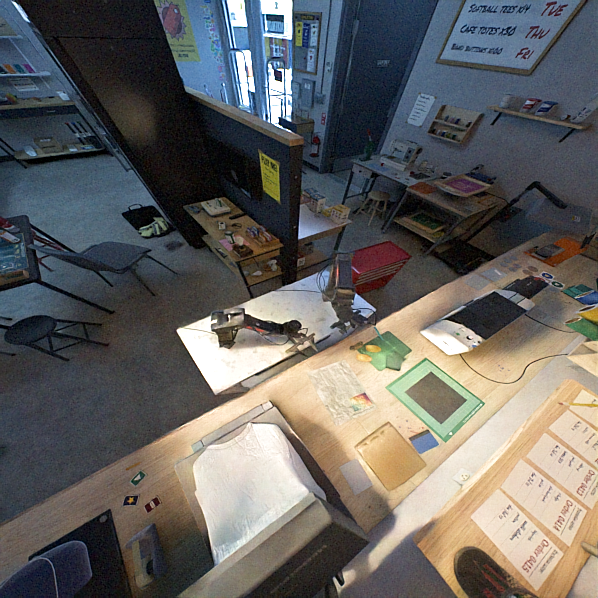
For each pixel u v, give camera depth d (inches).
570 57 58.28
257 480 24.75
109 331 75.46
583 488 17.33
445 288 52.46
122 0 40.24
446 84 79.70
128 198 127.92
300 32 108.17
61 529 26.21
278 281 92.49
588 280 56.00
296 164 42.37
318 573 15.68
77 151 151.74
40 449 54.94
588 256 61.30
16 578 19.73
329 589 18.84
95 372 66.90
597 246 64.27
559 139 67.74
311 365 39.66
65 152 150.00
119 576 23.94
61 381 64.95
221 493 23.09
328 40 101.03
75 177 140.91
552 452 18.73
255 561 12.06
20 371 66.26
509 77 67.92
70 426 58.15
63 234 105.98
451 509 16.31
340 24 93.29
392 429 33.67
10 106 121.73
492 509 16.37
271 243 65.00
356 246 108.67
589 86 58.69
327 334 42.27
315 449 31.98
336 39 98.26
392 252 70.44
